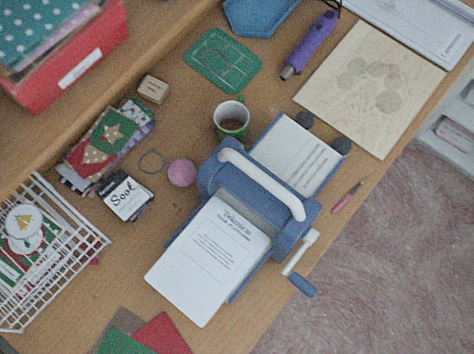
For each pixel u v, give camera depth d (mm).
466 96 1760
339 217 1073
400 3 1254
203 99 1170
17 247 859
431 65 1197
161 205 1079
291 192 905
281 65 1204
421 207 1999
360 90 1172
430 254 1933
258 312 1002
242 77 1189
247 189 906
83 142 1102
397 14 1243
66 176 1079
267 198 900
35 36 593
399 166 2060
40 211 880
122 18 663
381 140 1127
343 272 1906
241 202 927
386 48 1213
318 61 1209
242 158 862
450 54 1203
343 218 1072
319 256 1043
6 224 872
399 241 1950
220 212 976
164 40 717
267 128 1051
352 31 1230
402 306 1863
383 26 1230
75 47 626
